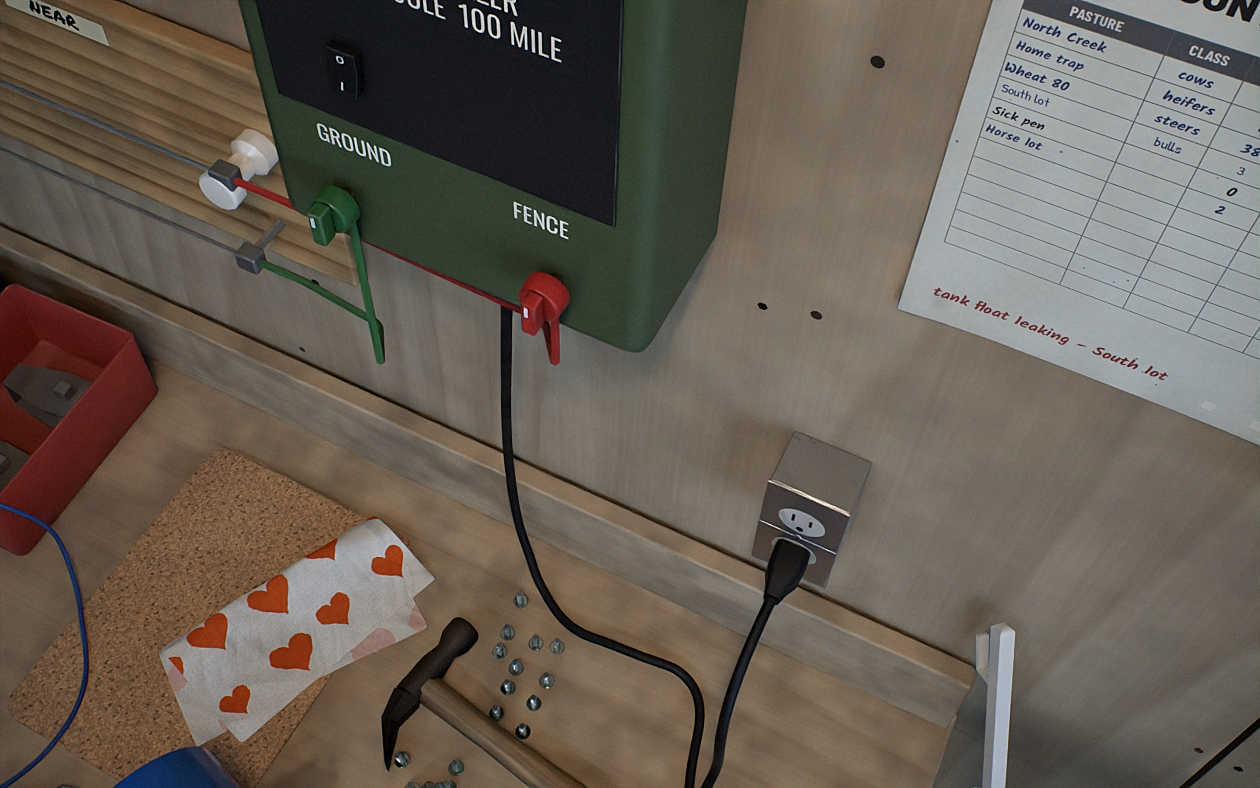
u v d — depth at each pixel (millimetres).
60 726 1074
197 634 1107
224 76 881
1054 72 608
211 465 1219
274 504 1198
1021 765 1141
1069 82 608
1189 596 856
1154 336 700
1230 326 671
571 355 981
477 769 1070
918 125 670
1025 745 1110
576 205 656
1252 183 603
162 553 1166
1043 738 1087
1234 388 702
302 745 1076
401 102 658
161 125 964
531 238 697
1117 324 706
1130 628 913
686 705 1107
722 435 968
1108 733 1033
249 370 1203
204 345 1207
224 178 882
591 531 1128
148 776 930
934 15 617
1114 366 731
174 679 1099
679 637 1142
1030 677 1024
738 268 818
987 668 1005
